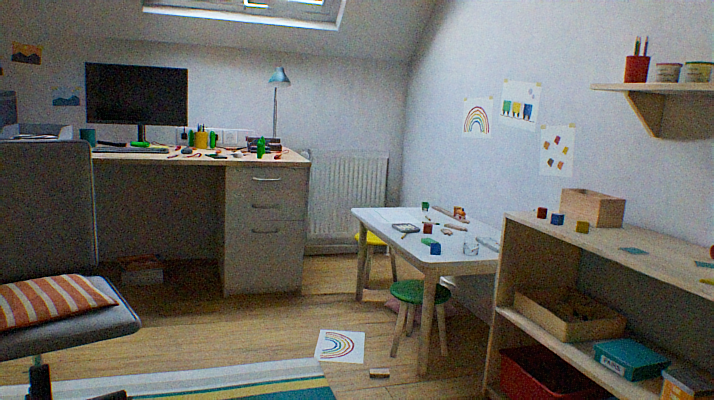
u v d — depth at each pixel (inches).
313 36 127.28
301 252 111.20
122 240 126.29
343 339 93.08
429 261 76.36
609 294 72.13
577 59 79.68
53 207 62.51
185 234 130.86
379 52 135.58
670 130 64.04
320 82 133.99
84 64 116.01
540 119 88.37
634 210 69.53
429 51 128.75
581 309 70.10
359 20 125.72
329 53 132.80
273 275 110.24
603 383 54.67
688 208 61.71
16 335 48.29
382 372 80.99
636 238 60.98
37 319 50.07
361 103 138.58
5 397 68.08
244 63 127.10
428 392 77.50
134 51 118.78
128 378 75.29
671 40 63.66
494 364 76.48
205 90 125.49
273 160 105.92
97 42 115.95
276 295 111.66
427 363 86.29
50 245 62.44
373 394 76.12
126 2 110.01
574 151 80.56
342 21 125.05
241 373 78.96
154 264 115.44
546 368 77.87
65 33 113.34
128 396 67.61
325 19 127.22
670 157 64.09
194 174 128.64
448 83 119.53
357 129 139.69
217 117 127.66
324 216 136.67
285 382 77.31
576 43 79.83
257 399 72.48
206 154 106.35
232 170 103.14
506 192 98.03
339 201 137.16
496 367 76.72
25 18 108.30
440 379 81.42
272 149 122.42
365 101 138.82
